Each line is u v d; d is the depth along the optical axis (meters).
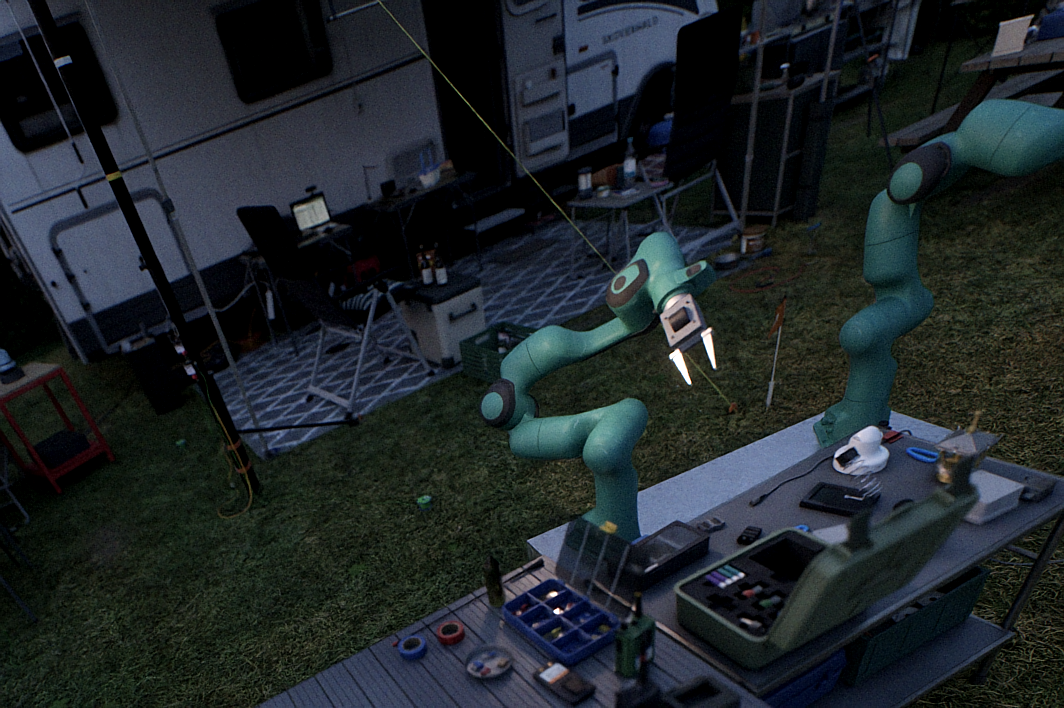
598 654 1.187
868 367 1.773
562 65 5.526
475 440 3.504
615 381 3.578
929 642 1.649
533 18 5.291
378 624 2.609
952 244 3.698
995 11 6.751
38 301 8.062
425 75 5.296
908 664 1.620
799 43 5.776
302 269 3.617
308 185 5.375
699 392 3.222
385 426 3.919
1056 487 1.353
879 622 1.243
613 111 6.047
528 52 5.417
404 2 4.980
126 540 3.756
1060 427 2.389
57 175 4.691
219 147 4.993
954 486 0.955
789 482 1.590
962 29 7.398
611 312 4.295
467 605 1.382
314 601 2.837
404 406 4.054
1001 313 3.041
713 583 1.295
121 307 5.275
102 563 3.603
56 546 3.922
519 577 1.403
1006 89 3.990
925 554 1.062
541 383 3.802
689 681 1.062
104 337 5.337
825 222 4.441
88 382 6.547
